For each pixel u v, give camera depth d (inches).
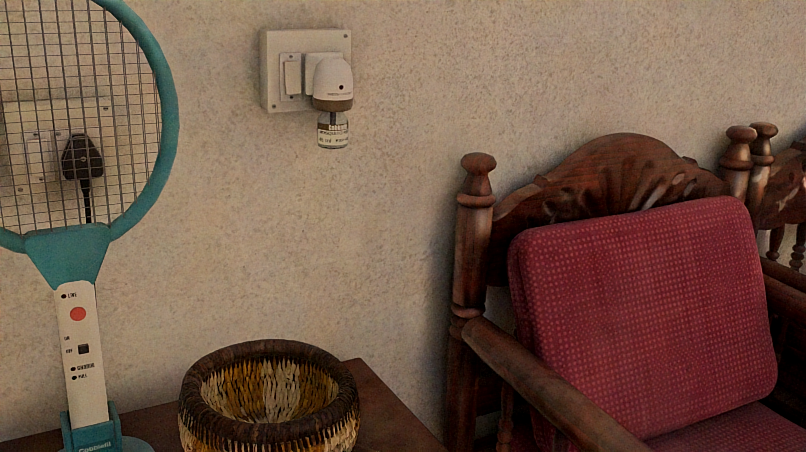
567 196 44.88
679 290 45.43
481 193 41.28
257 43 35.42
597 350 42.29
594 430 34.56
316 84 34.56
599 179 45.70
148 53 27.73
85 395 30.37
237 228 37.87
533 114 44.67
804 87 56.26
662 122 50.12
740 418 47.65
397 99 39.95
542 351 41.13
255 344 35.64
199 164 35.90
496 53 42.05
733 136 50.57
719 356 46.35
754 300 48.21
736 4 50.00
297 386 36.69
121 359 37.09
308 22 36.29
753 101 53.93
